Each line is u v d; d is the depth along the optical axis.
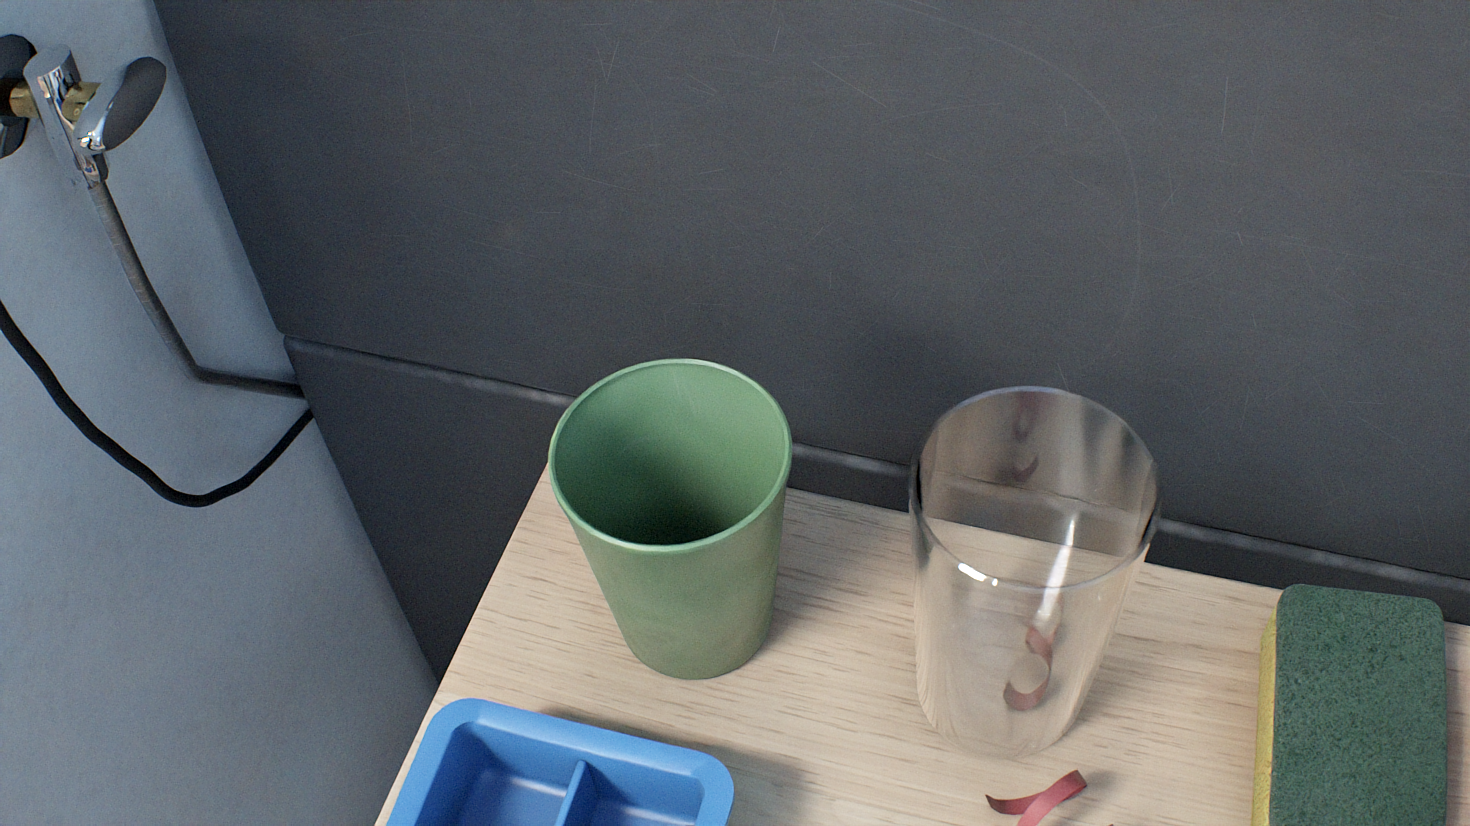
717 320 0.585
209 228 0.649
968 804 0.444
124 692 0.640
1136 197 0.467
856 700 0.473
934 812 0.443
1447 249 0.433
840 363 0.582
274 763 0.800
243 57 0.549
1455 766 0.431
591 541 0.417
